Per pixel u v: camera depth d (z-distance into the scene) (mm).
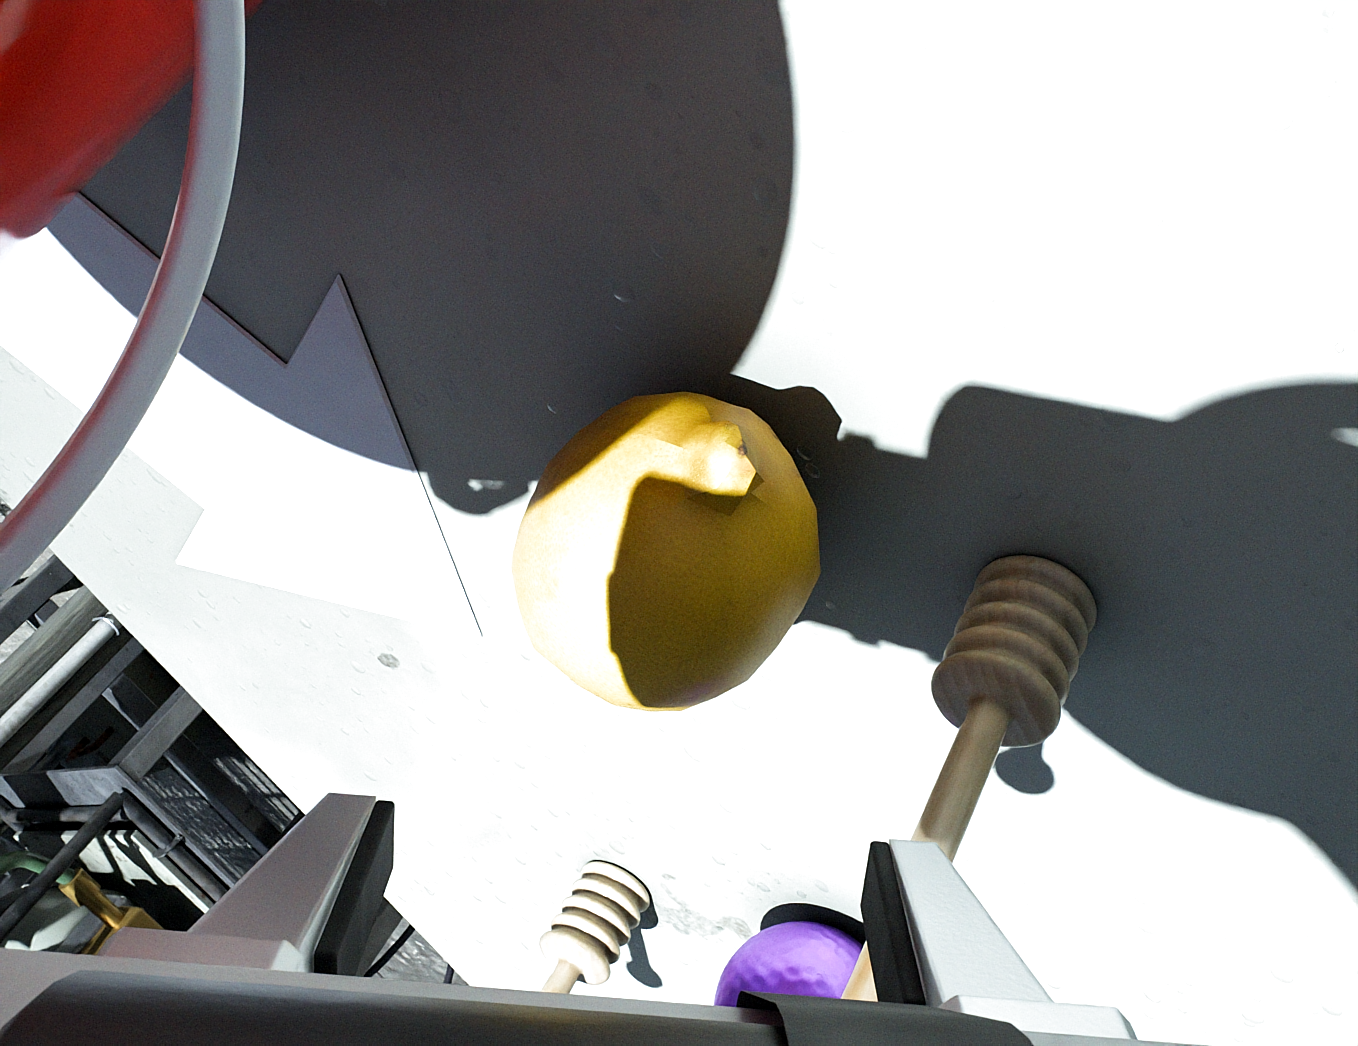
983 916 131
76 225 278
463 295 243
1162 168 171
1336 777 227
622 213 215
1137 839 260
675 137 201
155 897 1903
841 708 274
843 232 199
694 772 315
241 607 360
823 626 260
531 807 362
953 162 184
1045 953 300
